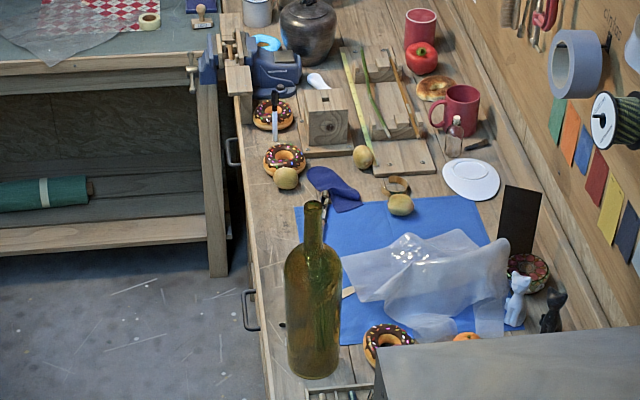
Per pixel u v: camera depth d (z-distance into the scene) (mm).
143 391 2976
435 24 2686
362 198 2242
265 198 2237
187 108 3548
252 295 3251
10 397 2954
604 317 1867
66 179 3320
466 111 2378
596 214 1832
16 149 3562
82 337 3140
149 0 3018
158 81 2868
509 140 2316
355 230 2154
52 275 3353
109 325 3180
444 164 2342
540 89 2083
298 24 2566
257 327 2082
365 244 2120
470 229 2162
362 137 2422
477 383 815
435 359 852
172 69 2850
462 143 2409
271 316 1955
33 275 3352
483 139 2394
